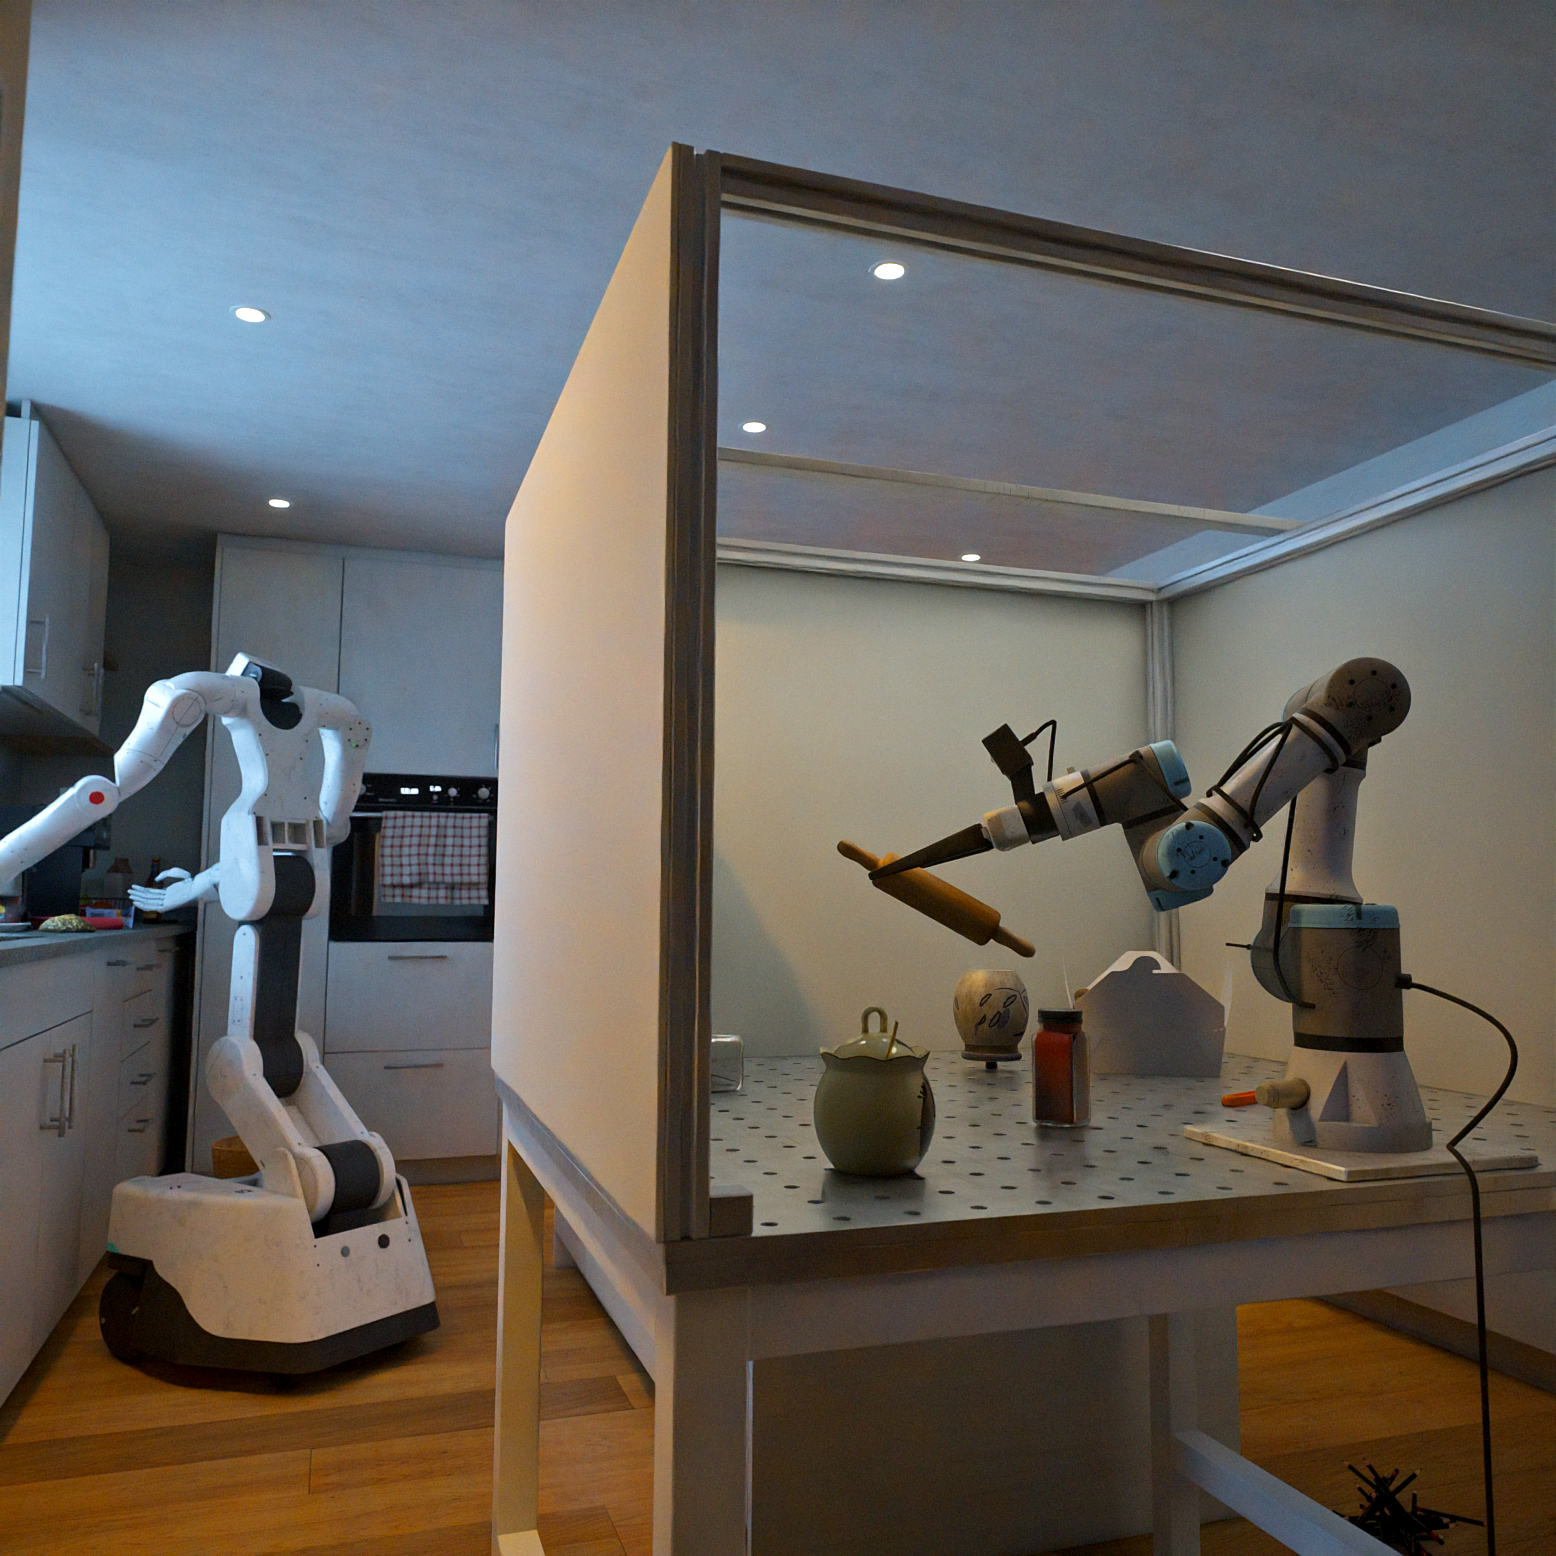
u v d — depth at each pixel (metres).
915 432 3.468
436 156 2.202
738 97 2.036
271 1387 2.616
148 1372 2.696
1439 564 1.540
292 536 4.492
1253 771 1.168
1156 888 1.267
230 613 4.411
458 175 2.259
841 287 2.659
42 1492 2.145
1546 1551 1.981
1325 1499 2.151
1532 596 1.417
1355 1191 0.974
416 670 4.598
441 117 2.093
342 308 2.767
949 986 1.885
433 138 2.150
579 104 2.056
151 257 2.554
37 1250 2.487
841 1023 1.824
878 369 3.063
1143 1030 1.621
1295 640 1.770
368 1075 4.425
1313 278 1.042
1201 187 2.281
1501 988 1.436
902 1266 0.850
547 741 1.298
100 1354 2.802
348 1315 2.637
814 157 2.198
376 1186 2.788
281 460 3.721
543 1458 2.291
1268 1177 1.007
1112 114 2.073
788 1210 0.887
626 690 0.940
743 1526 0.810
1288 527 1.751
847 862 1.849
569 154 2.194
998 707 1.953
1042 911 1.947
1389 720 1.141
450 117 2.093
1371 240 2.458
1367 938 1.088
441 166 2.232
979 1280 0.878
